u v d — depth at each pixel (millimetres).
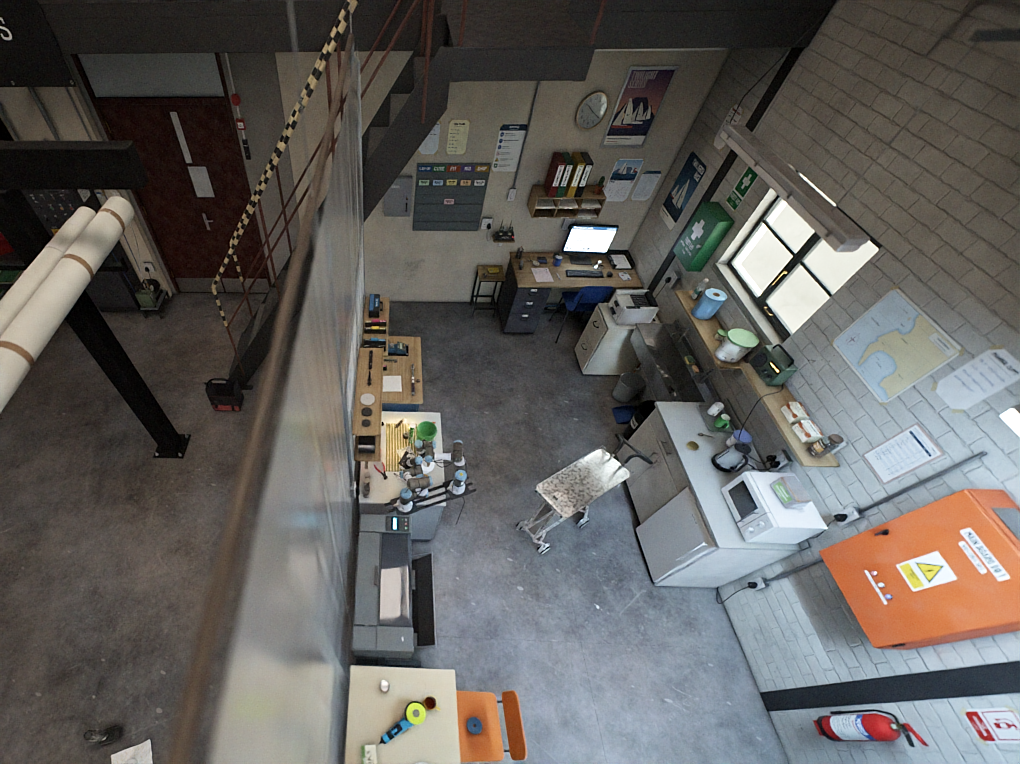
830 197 2901
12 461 4664
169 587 3861
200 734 3231
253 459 837
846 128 2812
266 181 3249
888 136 2572
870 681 2575
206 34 3171
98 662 3522
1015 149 2046
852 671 2681
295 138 4503
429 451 3143
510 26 2822
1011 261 2048
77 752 3180
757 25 3010
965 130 2226
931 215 2356
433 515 3563
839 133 2855
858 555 2503
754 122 3521
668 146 4420
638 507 4068
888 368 2536
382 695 2693
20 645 3606
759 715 3240
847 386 2759
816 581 2919
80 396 5184
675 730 3196
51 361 5536
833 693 2782
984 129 2155
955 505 2086
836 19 2896
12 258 5716
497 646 3541
